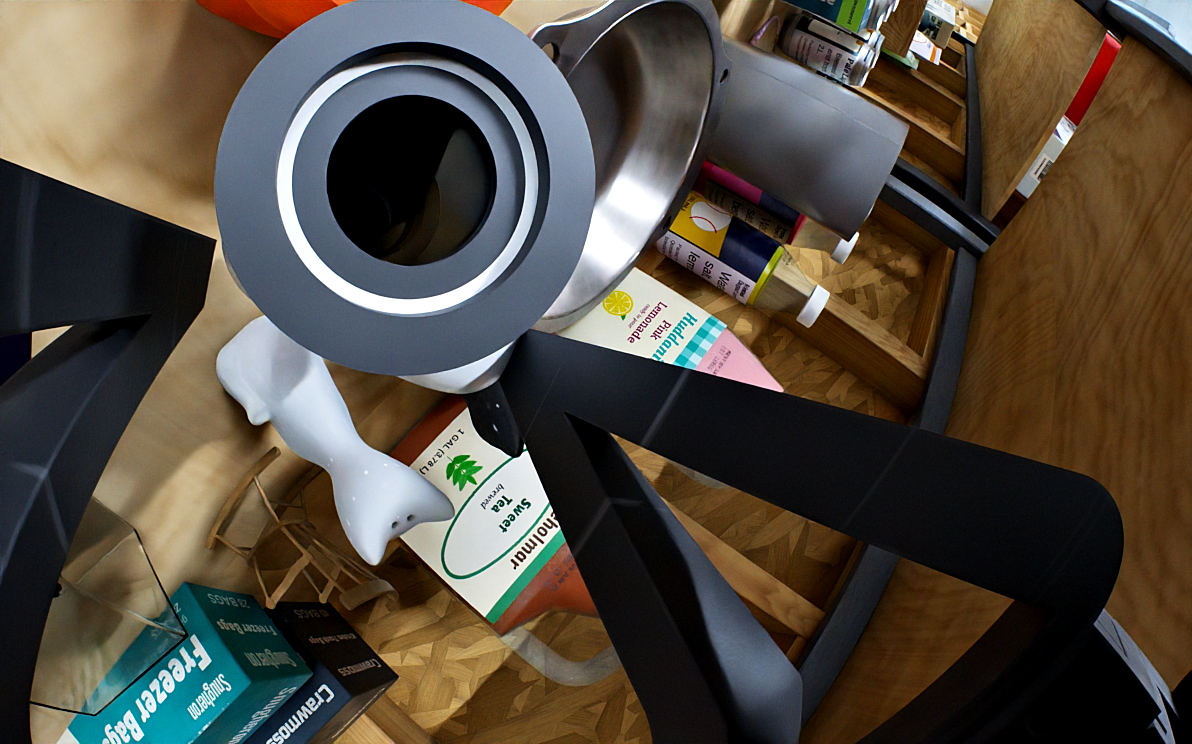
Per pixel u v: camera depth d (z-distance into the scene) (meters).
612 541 0.051
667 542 0.051
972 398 0.433
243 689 0.172
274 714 0.247
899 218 0.780
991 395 0.389
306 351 0.169
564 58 0.154
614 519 0.051
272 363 0.157
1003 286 0.466
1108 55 0.393
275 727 0.242
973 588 0.249
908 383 0.581
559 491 0.060
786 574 0.526
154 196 0.107
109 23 0.062
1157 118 0.129
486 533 0.290
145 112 0.089
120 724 0.138
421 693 0.467
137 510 0.153
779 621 0.424
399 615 0.516
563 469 0.060
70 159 0.075
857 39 0.420
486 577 0.279
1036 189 0.433
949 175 0.912
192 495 0.183
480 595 0.277
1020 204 0.784
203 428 0.173
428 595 0.530
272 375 0.156
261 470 0.211
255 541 0.244
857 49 0.416
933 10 1.056
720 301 0.731
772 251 0.412
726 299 0.733
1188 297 0.102
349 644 0.335
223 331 0.160
